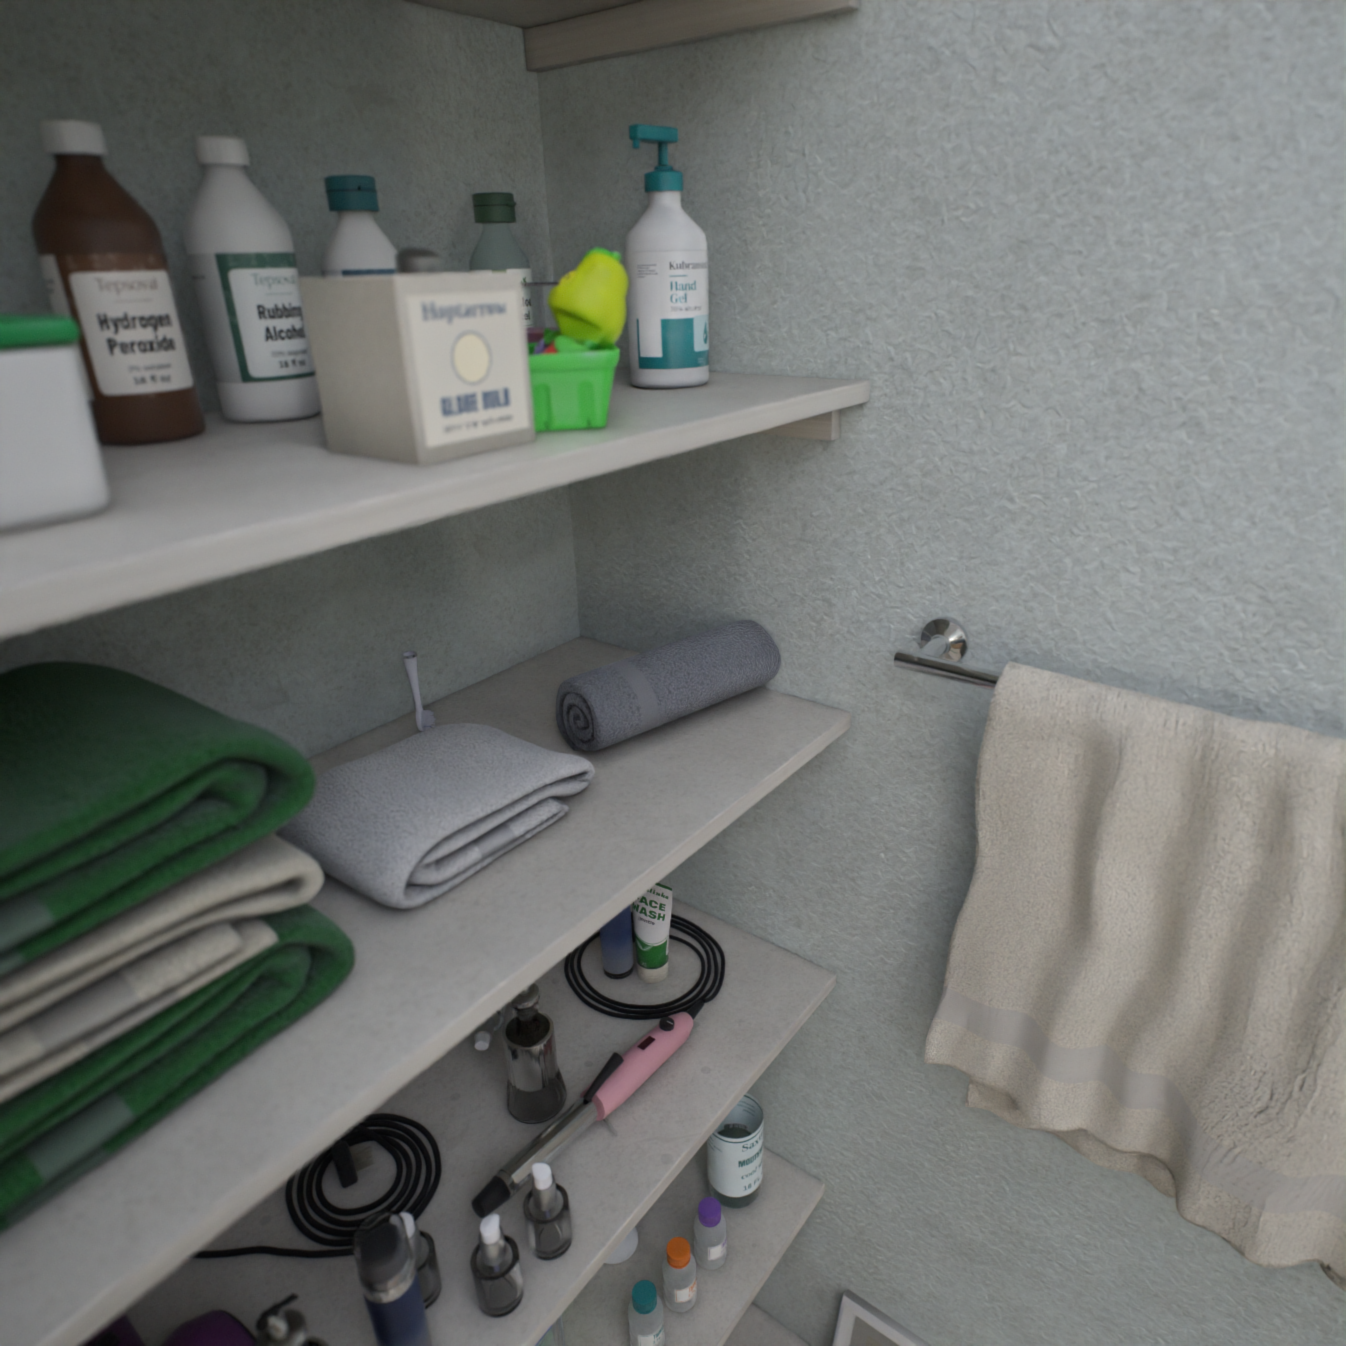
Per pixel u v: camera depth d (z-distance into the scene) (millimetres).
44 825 450
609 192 943
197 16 693
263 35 732
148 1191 486
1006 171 715
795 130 804
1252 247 638
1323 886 670
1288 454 666
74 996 487
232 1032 554
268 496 463
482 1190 806
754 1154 1215
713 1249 1158
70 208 557
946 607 873
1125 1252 1006
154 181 695
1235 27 604
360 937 667
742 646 968
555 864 743
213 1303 784
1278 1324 920
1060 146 687
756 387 811
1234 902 719
